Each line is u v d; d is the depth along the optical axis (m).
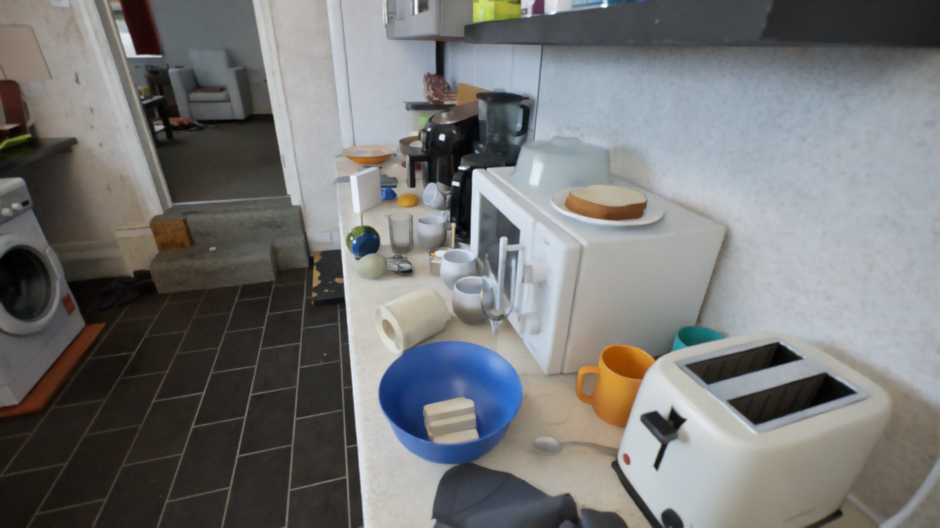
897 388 0.492
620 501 0.533
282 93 2.628
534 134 1.309
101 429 1.724
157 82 5.836
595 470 0.572
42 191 2.519
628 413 0.620
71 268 2.736
